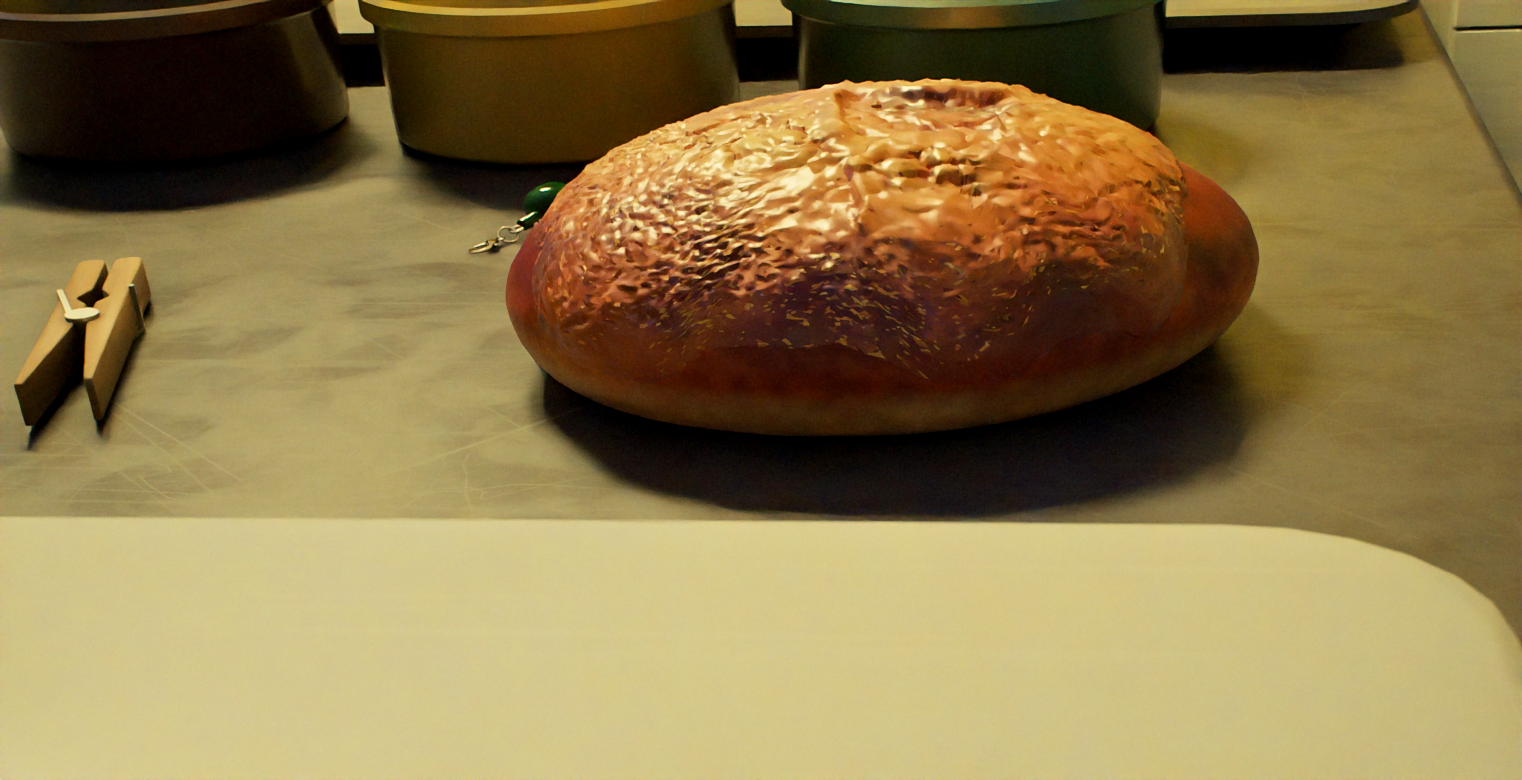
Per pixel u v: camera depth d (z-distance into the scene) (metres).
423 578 0.177
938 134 0.363
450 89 0.509
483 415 0.369
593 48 0.499
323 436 0.363
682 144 0.372
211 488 0.345
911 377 0.334
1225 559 0.174
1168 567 0.173
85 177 0.528
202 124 0.527
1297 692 0.153
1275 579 0.170
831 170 0.351
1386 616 0.163
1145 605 0.167
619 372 0.346
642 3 0.496
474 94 0.507
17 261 0.466
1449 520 0.312
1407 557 0.174
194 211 0.496
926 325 0.330
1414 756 0.145
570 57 0.499
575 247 0.354
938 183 0.348
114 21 0.508
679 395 0.344
